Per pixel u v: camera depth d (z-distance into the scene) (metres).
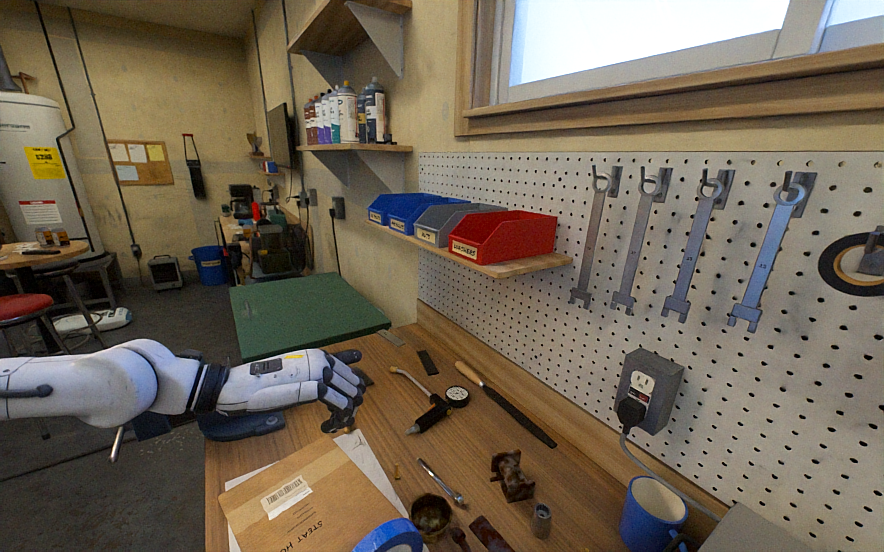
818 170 0.388
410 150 1.165
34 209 2.958
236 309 1.418
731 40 0.492
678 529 0.512
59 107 3.062
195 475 1.695
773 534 0.399
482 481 0.672
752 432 0.480
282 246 1.972
